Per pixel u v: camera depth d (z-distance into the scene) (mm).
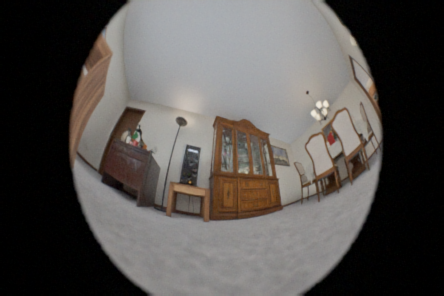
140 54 1186
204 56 1611
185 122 2229
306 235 252
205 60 1683
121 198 603
